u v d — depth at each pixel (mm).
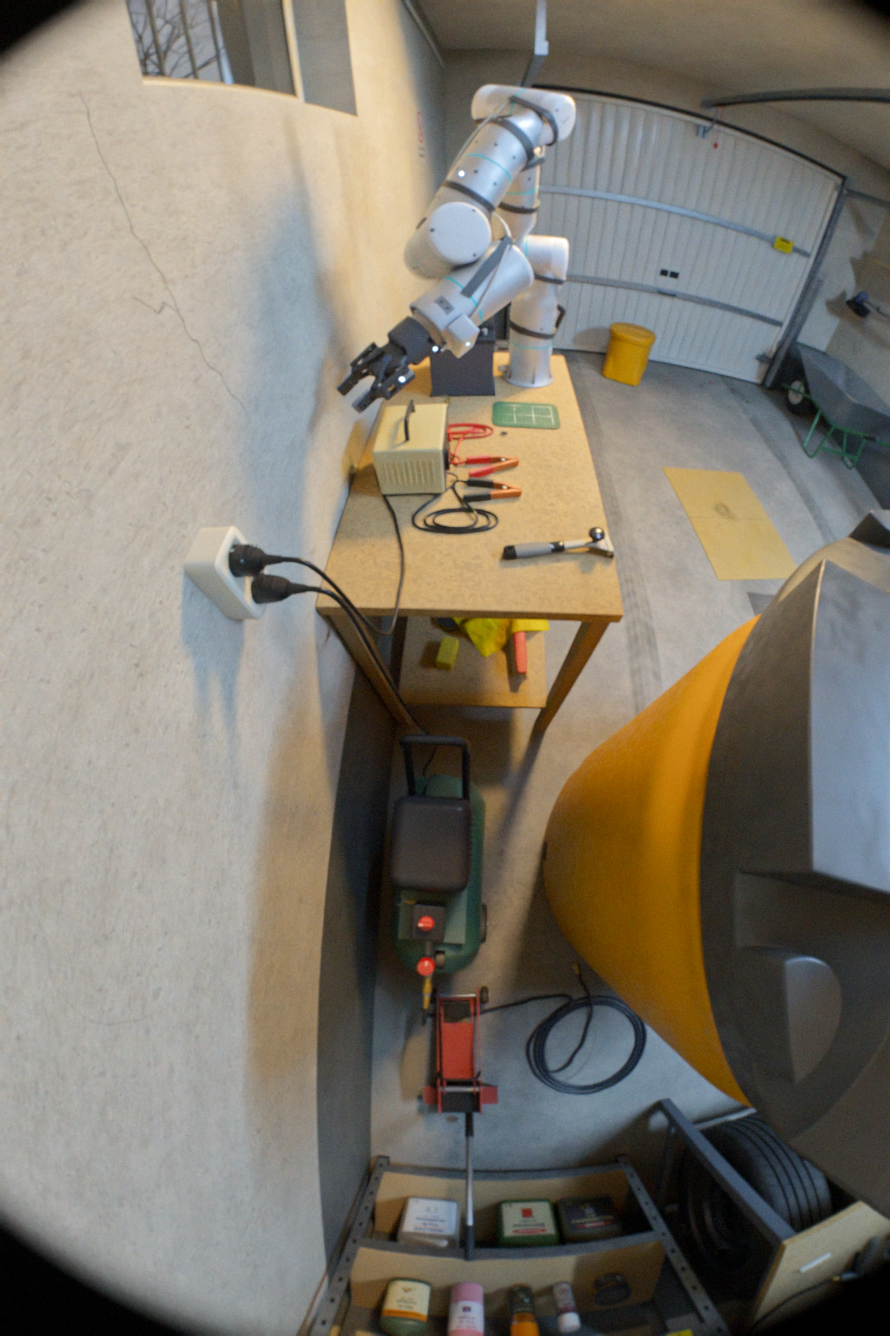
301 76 317
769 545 1852
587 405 2438
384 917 1137
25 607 178
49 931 157
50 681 201
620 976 530
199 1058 260
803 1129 127
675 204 1671
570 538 765
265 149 265
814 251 1600
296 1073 453
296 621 634
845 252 1488
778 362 2499
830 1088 135
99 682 250
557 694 1079
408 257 519
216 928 365
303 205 405
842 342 2071
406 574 729
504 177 423
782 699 286
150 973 244
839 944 195
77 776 219
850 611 283
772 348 2472
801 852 205
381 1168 625
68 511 207
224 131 190
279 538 558
